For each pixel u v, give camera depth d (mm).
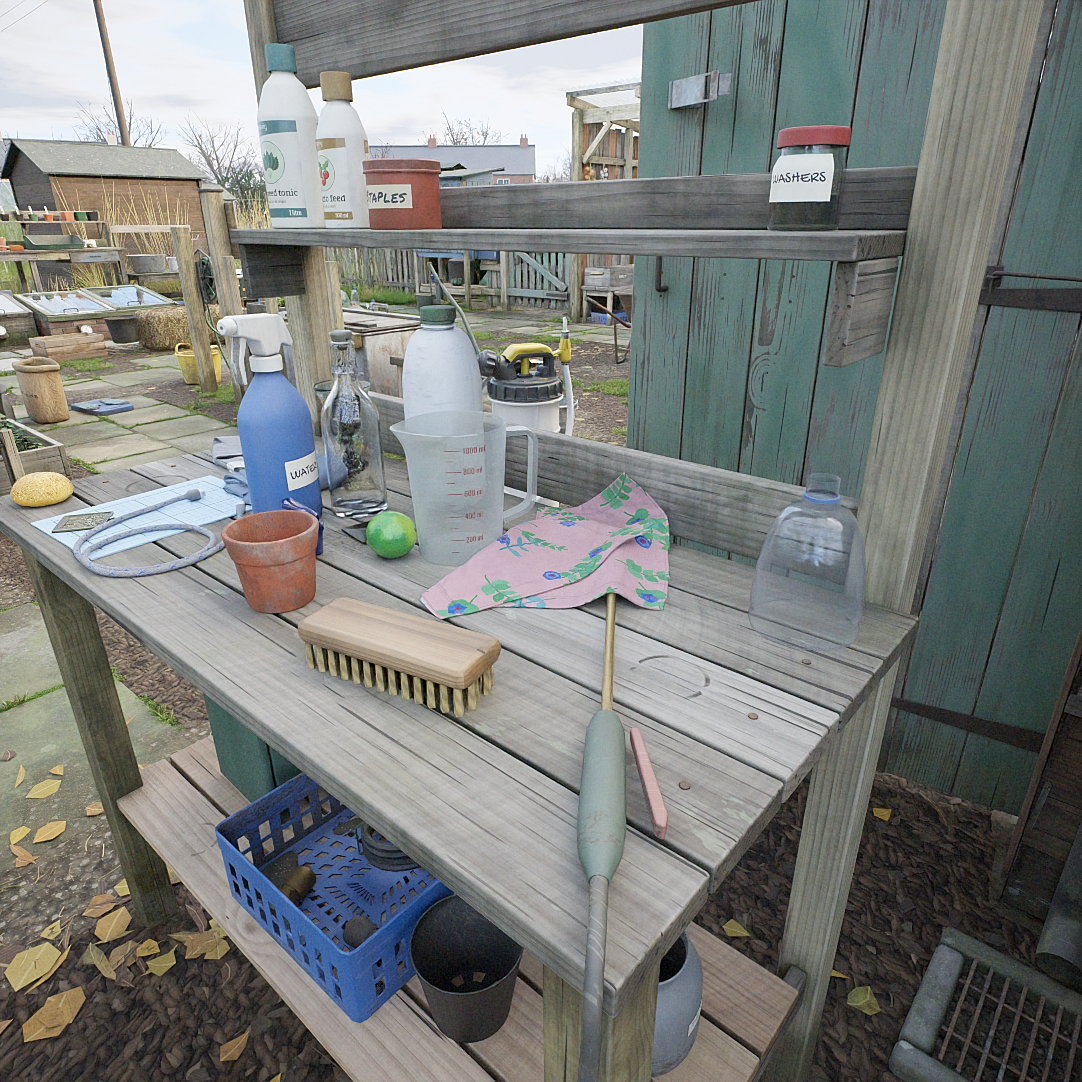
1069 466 1264
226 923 990
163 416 4766
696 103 1318
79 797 1611
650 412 1630
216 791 1219
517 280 9904
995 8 536
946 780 1572
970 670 1467
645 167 1454
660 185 774
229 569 813
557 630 688
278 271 1160
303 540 699
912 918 1324
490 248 780
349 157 958
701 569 806
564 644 665
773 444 1513
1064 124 1117
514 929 413
